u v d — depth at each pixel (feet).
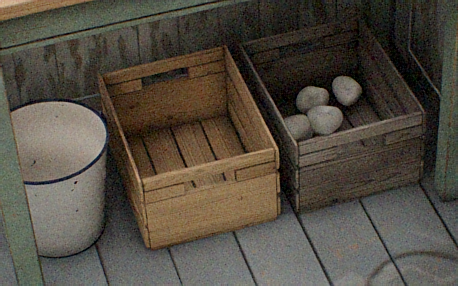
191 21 10.275
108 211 9.692
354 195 9.618
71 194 8.904
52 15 7.617
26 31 7.633
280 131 9.411
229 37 10.479
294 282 9.089
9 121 7.974
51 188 8.794
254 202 9.364
